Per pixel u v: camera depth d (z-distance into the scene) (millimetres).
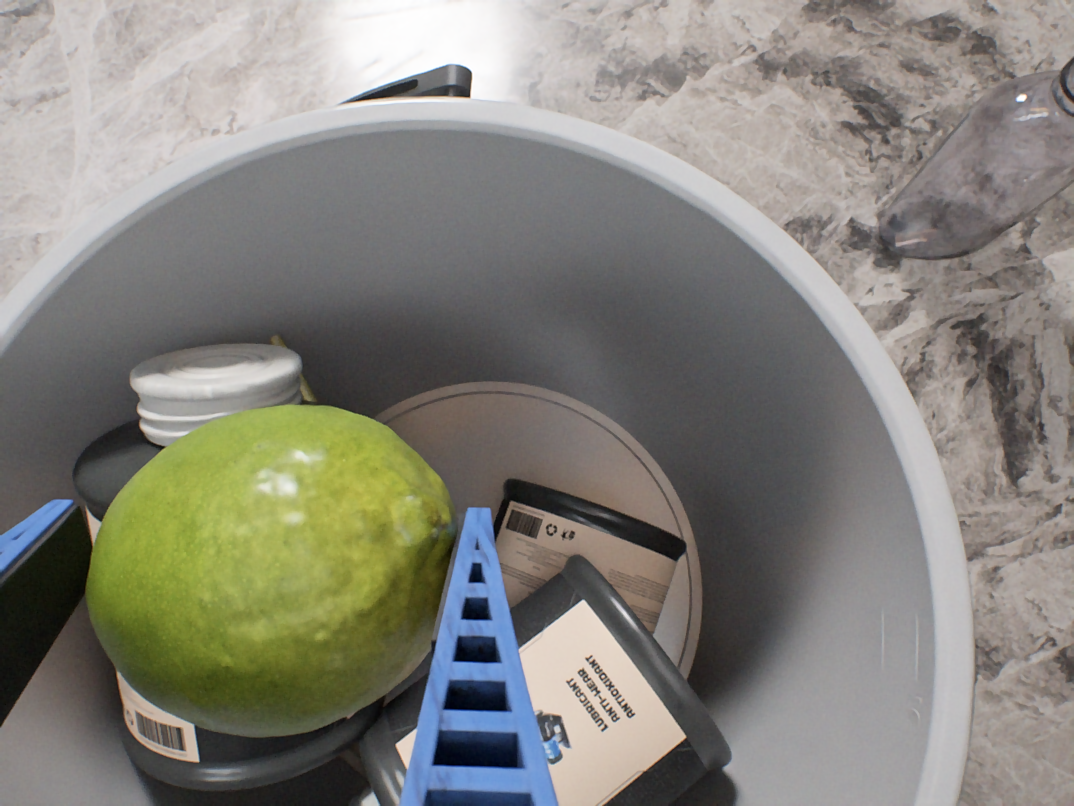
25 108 524
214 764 278
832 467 271
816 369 254
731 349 296
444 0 527
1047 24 511
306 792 392
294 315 339
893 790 226
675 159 244
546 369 442
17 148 519
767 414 302
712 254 259
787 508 317
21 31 533
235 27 528
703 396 346
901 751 228
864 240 492
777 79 511
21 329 244
